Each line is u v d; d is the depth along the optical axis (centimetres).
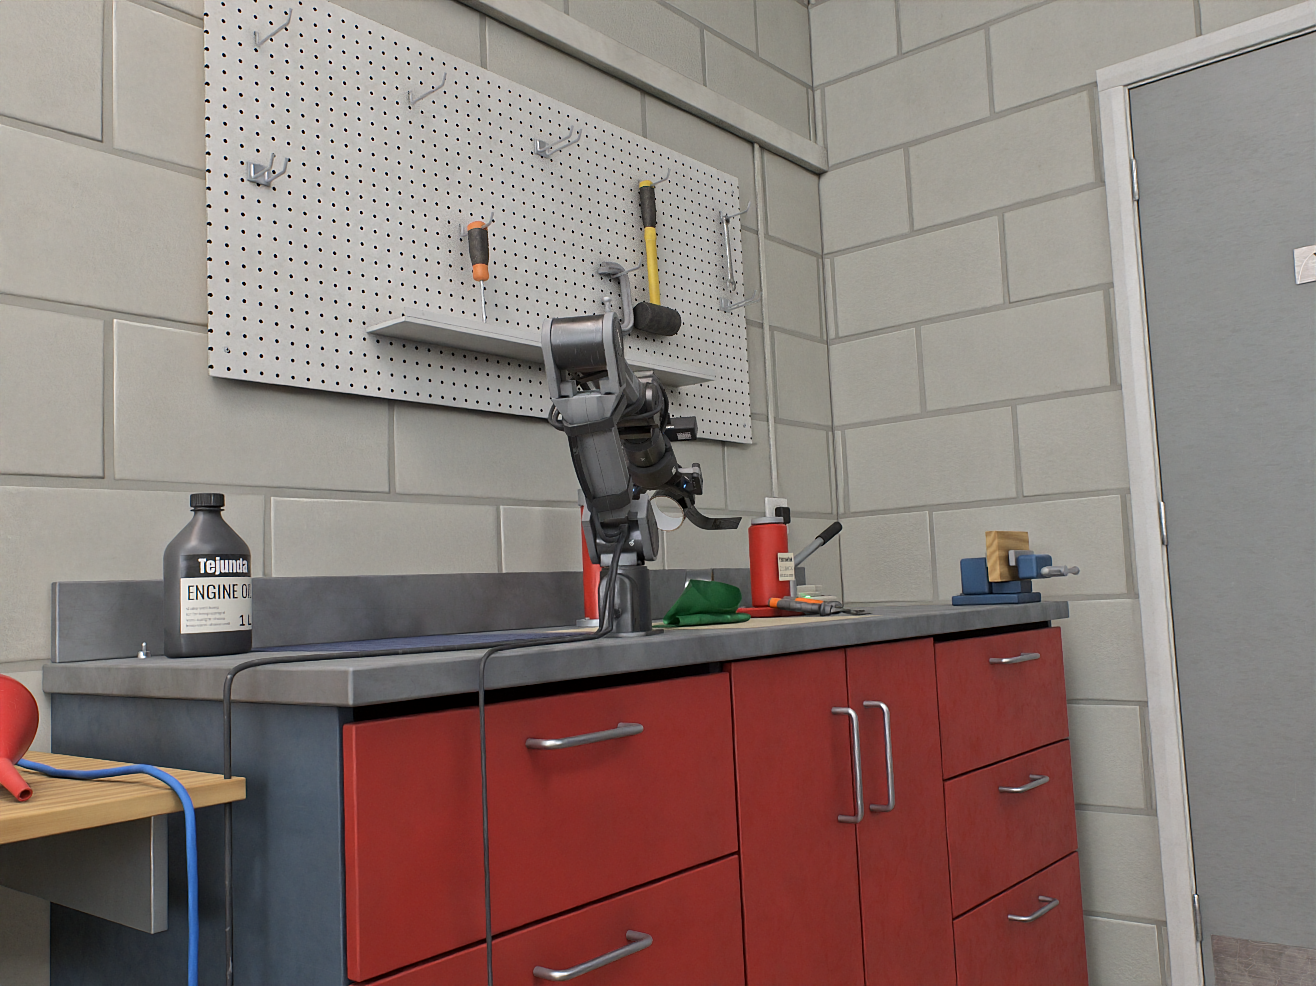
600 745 123.6
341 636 169.6
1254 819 224.3
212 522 140.6
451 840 106.9
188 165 159.8
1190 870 231.2
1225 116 232.5
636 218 231.7
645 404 152.7
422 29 195.4
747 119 265.8
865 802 165.1
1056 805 219.3
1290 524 222.1
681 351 239.3
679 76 246.6
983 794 195.2
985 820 194.9
